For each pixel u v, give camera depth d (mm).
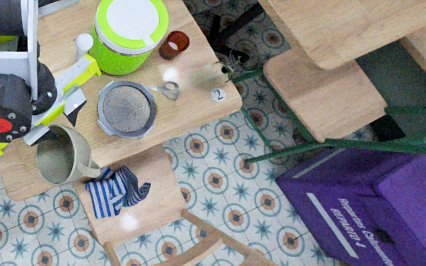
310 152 1398
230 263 1249
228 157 1388
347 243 1124
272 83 1028
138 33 563
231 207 1319
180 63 726
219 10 1640
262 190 1343
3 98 214
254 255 596
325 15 772
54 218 1299
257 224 1298
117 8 582
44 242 1269
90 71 349
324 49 741
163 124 678
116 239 862
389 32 758
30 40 200
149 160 934
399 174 936
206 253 680
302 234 1287
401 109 945
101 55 644
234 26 1303
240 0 1662
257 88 1497
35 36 226
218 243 686
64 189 1338
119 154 656
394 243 942
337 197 1075
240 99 698
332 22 766
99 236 864
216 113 687
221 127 1433
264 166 1376
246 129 1431
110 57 621
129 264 1245
